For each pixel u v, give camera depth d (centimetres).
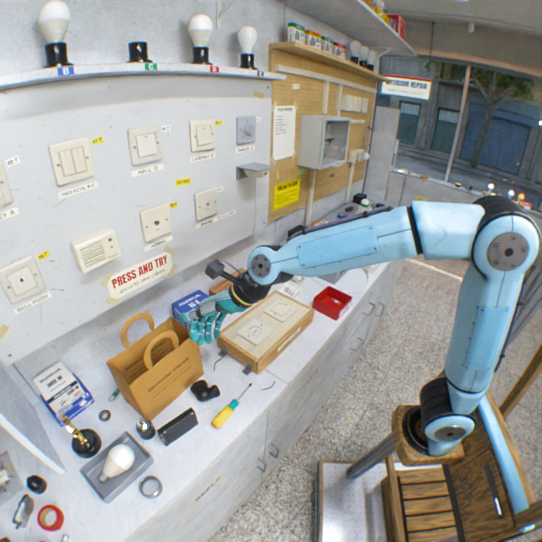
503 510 35.2
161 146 63.2
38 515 40.2
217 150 77.9
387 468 94.0
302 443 144.0
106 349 80.6
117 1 44.6
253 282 52.0
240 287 53.1
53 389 58.4
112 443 56.8
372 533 89.6
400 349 201.8
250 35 64.9
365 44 127.0
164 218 72.2
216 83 67.7
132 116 55.0
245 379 78.7
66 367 64.4
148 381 61.2
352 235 40.9
